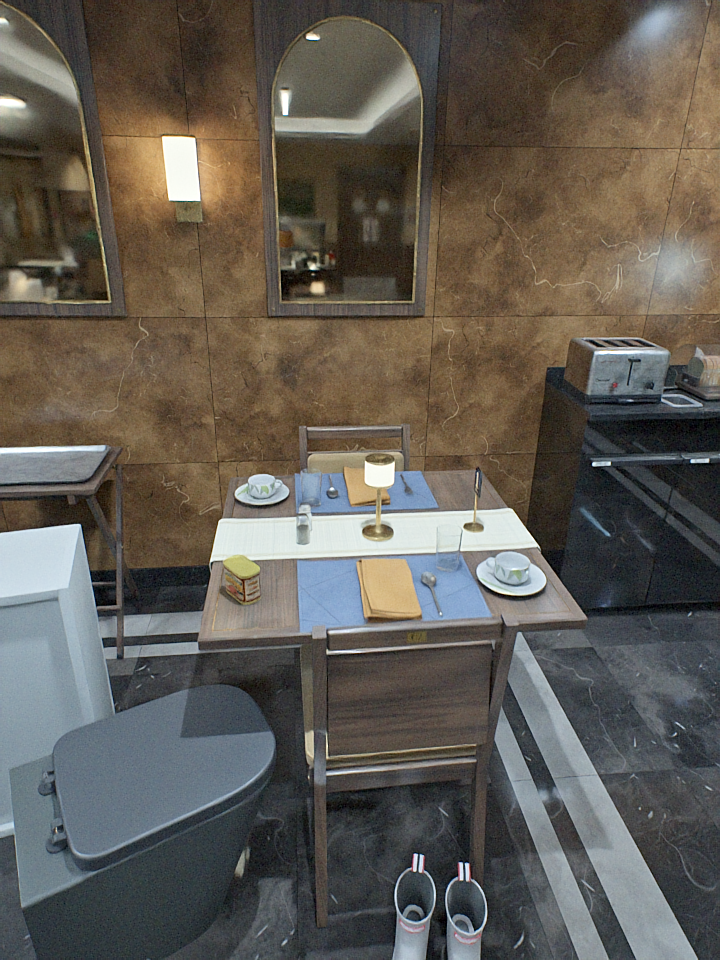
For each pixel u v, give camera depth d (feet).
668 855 5.830
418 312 8.326
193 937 5.070
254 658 8.163
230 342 8.295
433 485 7.161
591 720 7.289
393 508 6.589
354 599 5.096
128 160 7.349
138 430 8.641
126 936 4.576
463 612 4.956
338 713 4.427
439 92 7.406
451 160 7.706
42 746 5.724
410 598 5.065
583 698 7.605
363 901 5.399
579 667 8.104
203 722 5.070
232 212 7.678
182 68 7.054
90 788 4.509
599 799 6.343
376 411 8.893
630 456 8.030
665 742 7.021
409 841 5.895
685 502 8.396
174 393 8.488
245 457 8.962
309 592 5.173
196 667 7.997
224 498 9.183
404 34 7.085
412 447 9.174
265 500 6.674
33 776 4.765
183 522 9.268
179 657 8.165
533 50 7.343
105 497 8.982
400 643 4.142
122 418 8.551
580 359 8.023
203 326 8.177
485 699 4.547
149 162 7.379
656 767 6.713
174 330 8.160
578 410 7.943
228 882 5.047
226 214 7.680
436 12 7.027
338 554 5.738
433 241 8.058
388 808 6.203
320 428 7.654
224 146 7.392
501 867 5.688
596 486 8.154
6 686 5.388
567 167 7.880
